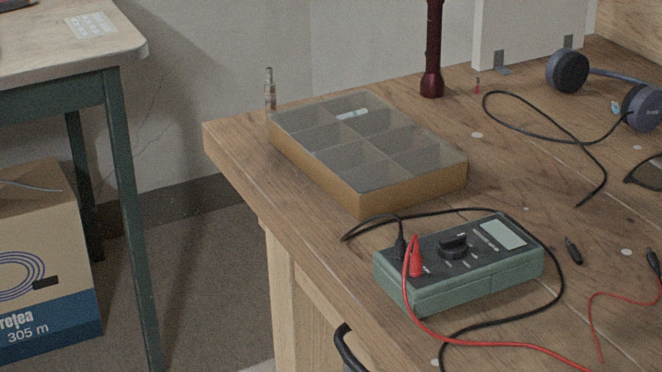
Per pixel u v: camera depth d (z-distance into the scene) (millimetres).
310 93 2377
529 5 1182
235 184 1014
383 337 750
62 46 1451
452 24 1701
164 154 2255
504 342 728
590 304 773
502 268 779
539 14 1198
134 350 1927
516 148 1013
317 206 913
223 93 2255
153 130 2210
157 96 2173
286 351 1175
